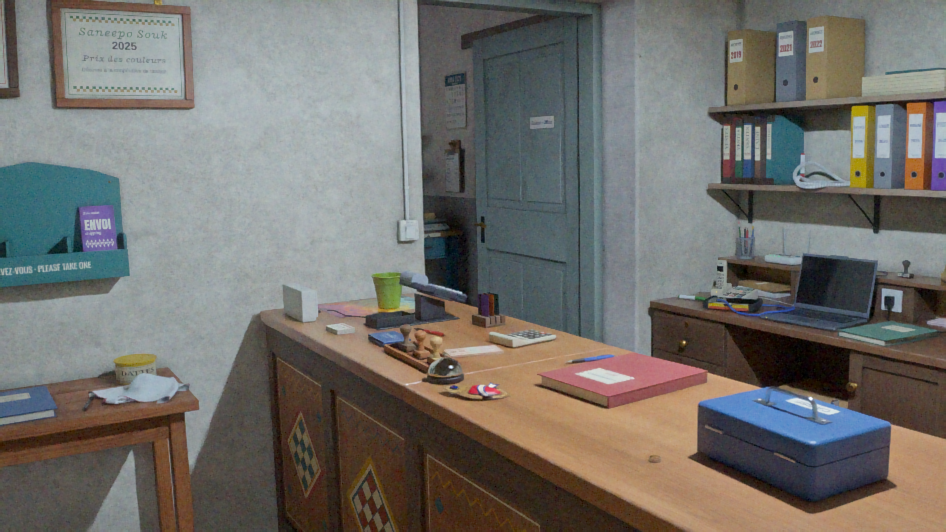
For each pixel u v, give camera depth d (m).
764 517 1.129
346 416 2.243
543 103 4.200
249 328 2.833
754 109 3.553
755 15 3.827
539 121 4.240
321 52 2.867
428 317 2.546
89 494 2.610
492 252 4.794
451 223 6.512
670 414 1.591
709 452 1.350
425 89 6.695
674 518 1.137
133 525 2.691
